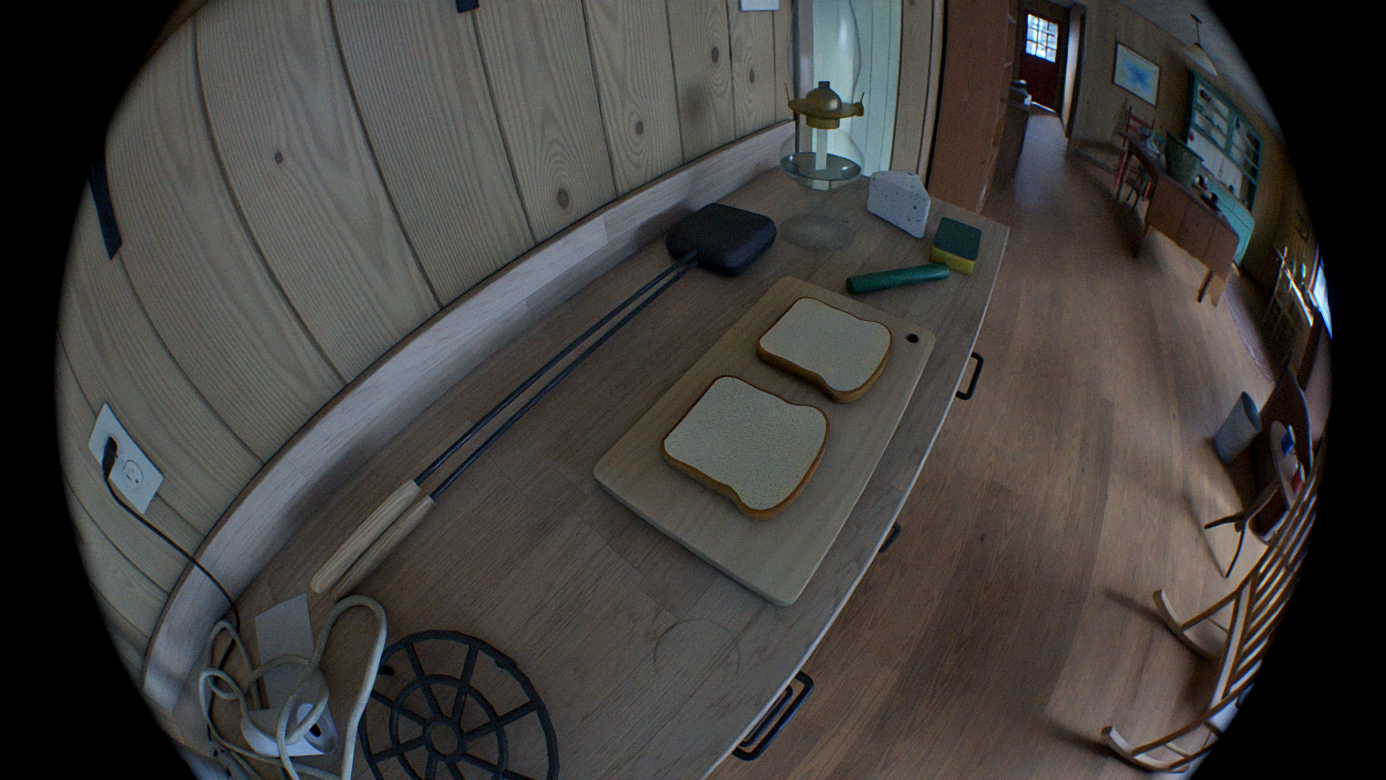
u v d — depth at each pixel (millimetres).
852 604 1037
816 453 335
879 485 343
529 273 484
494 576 315
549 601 300
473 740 221
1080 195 2715
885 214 615
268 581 291
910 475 345
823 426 352
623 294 543
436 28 271
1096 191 2834
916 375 394
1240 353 1324
